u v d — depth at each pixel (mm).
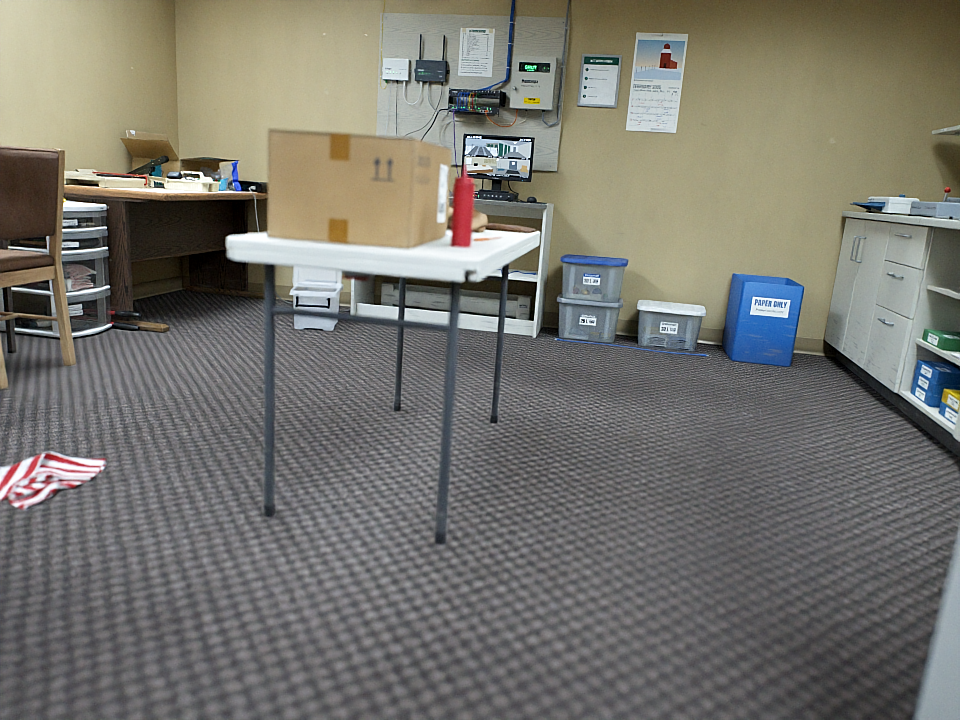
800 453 2716
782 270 4468
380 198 1677
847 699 1377
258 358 3535
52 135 3979
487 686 1344
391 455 2423
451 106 4529
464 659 1415
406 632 1487
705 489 2320
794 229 4404
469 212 1822
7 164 2732
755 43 4232
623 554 1868
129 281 3919
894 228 3511
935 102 4114
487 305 4821
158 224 4255
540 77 4406
